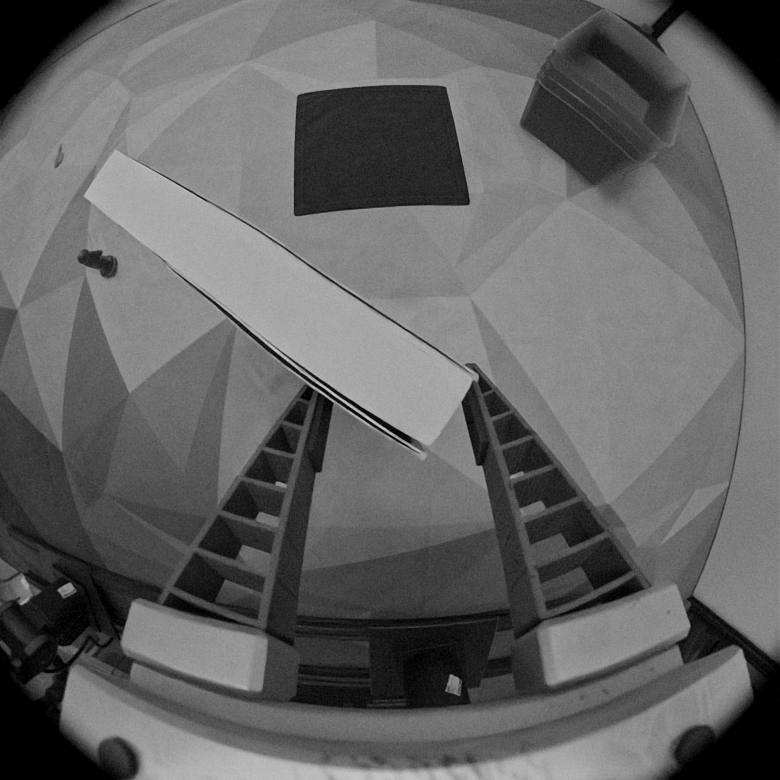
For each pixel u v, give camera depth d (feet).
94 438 0.915
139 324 0.893
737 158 0.756
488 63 0.855
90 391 0.900
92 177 0.817
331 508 0.970
